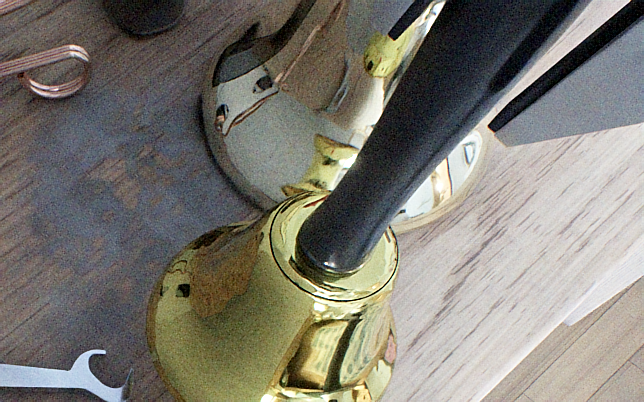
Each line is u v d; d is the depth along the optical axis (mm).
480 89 149
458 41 144
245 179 319
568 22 137
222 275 228
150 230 318
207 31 356
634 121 131
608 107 132
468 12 140
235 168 320
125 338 301
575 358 1277
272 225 212
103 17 356
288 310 210
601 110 133
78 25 354
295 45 293
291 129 304
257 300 215
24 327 301
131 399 292
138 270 311
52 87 338
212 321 233
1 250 312
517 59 142
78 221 318
